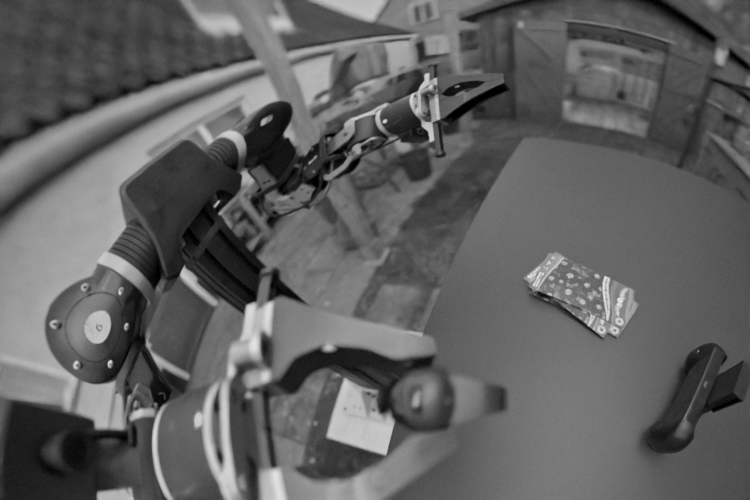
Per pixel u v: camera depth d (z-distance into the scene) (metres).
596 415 0.303
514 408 0.305
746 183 0.613
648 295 0.342
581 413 0.303
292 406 1.146
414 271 1.313
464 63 1.604
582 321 0.331
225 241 0.115
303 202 0.235
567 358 0.319
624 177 0.423
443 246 1.344
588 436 0.298
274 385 0.083
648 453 0.293
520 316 0.332
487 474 0.289
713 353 0.242
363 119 0.130
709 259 0.366
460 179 1.520
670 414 0.266
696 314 0.337
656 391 0.309
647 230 0.377
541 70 1.095
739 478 0.284
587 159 0.441
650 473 0.288
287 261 1.435
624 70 1.491
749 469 0.286
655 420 0.301
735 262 0.369
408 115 0.140
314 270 1.374
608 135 1.858
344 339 0.095
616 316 0.325
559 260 0.332
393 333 0.106
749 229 0.404
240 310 0.212
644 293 0.343
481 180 1.521
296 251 1.456
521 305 0.336
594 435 0.298
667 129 1.631
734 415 0.303
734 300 0.346
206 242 0.076
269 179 0.136
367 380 0.524
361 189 1.620
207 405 0.050
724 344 0.326
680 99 1.029
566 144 0.464
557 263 0.330
